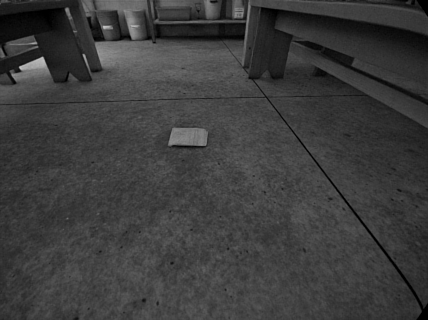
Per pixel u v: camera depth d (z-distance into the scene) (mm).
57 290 392
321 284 397
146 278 408
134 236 480
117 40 2592
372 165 674
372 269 418
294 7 727
